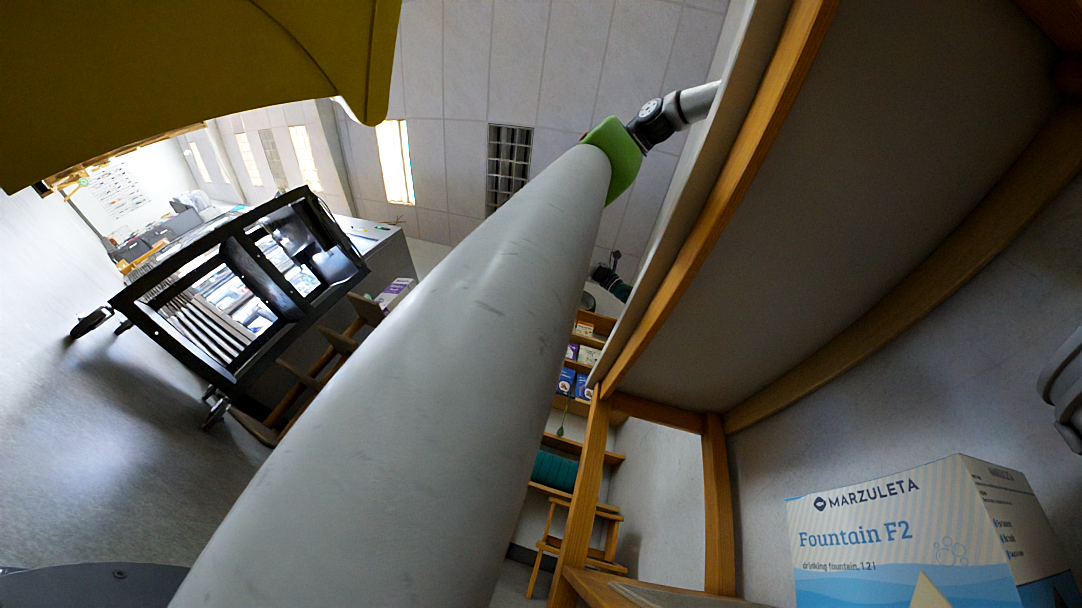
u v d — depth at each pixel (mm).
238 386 723
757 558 435
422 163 2970
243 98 388
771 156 282
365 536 66
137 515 155
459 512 87
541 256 196
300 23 378
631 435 1630
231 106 374
